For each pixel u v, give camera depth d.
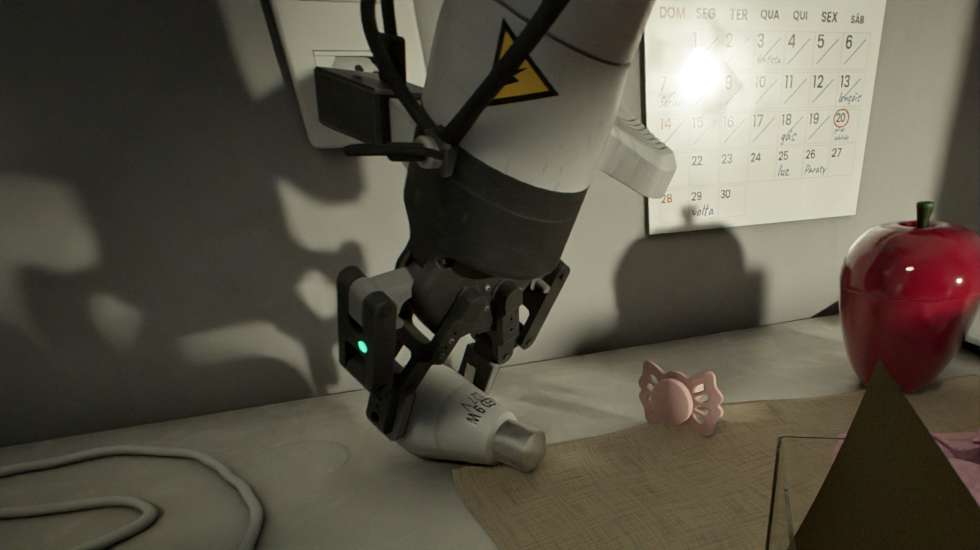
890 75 0.542
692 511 0.342
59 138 0.362
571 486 0.366
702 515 0.339
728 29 0.468
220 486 0.373
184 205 0.399
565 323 0.538
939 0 0.525
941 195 0.626
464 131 0.239
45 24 0.338
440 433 0.362
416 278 0.287
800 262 0.600
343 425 0.441
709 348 0.563
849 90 0.529
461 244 0.275
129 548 0.323
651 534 0.325
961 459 0.358
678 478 0.372
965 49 0.557
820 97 0.522
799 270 0.604
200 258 0.416
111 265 0.400
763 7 0.470
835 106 0.531
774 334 0.592
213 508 0.353
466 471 0.382
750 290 0.594
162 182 0.389
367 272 0.459
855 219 0.601
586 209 0.498
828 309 0.642
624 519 0.337
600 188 0.494
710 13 0.458
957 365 0.518
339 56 0.389
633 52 0.246
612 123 0.265
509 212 0.266
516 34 0.222
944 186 0.622
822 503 0.257
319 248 0.440
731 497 0.353
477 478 0.374
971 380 0.489
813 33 0.494
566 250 0.508
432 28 0.403
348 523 0.338
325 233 0.436
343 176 0.424
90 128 0.365
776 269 0.594
